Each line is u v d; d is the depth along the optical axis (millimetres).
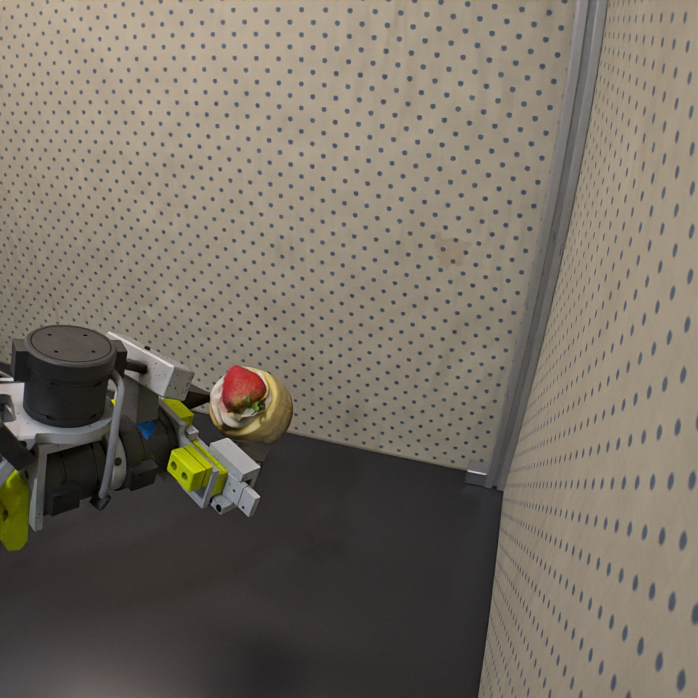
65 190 812
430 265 714
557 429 466
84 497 401
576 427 388
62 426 357
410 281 734
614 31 436
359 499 818
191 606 658
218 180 735
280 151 690
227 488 460
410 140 639
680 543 170
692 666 137
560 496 394
